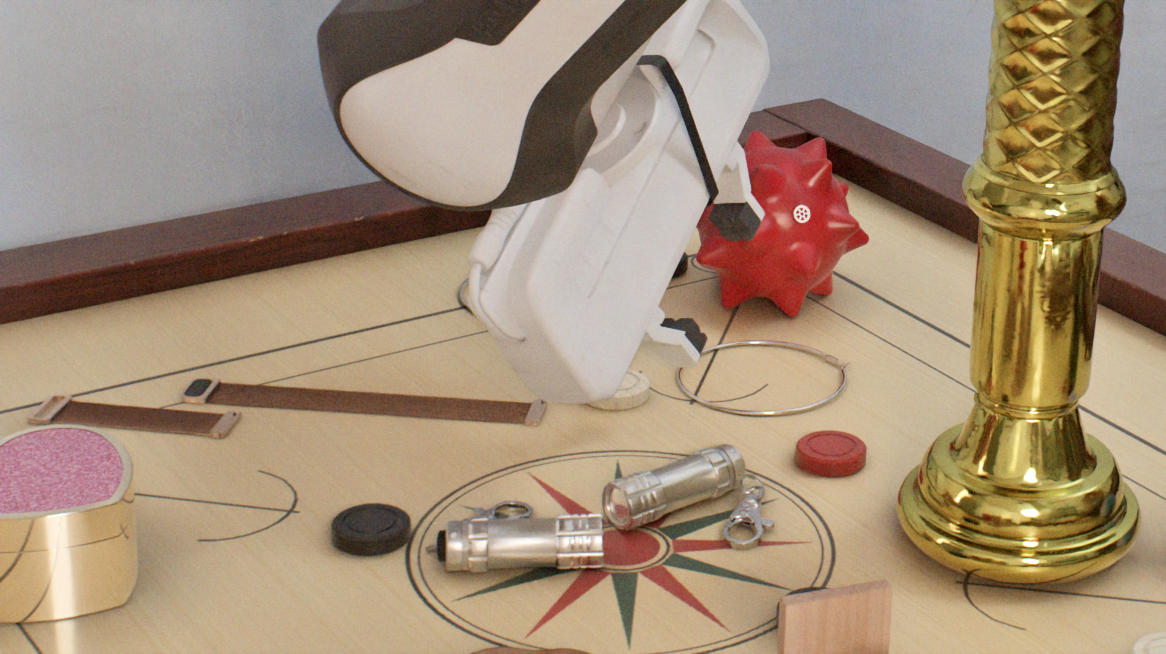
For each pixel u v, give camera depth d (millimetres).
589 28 685
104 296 1083
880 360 1078
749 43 1017
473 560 856
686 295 1140
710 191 984
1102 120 852
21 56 1158
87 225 1205
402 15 713
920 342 1102
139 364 1022
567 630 828
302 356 1041
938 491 888
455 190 750
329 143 1287
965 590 875
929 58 1572
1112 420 1030
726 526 904
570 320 899
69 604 811
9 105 1160
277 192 1273
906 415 1022
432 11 703
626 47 689
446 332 1078
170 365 1023
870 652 761
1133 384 1069
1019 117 846
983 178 861
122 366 1019
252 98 1248
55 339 1041
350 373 1027
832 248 1115
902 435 1002
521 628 828
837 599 749
